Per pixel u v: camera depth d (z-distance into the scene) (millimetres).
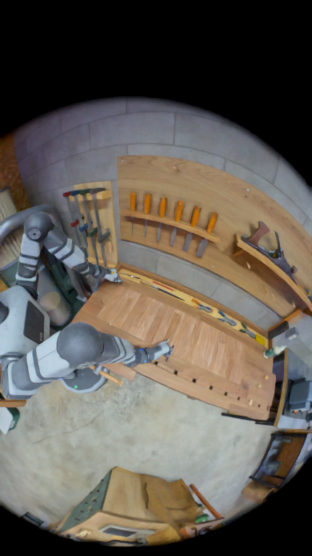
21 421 1038
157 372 587
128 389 1309
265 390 484
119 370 593
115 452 981
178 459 907
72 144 222
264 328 664
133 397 1271
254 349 611
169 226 534
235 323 722
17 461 700
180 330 678
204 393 530
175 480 752
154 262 797
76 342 210
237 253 414
